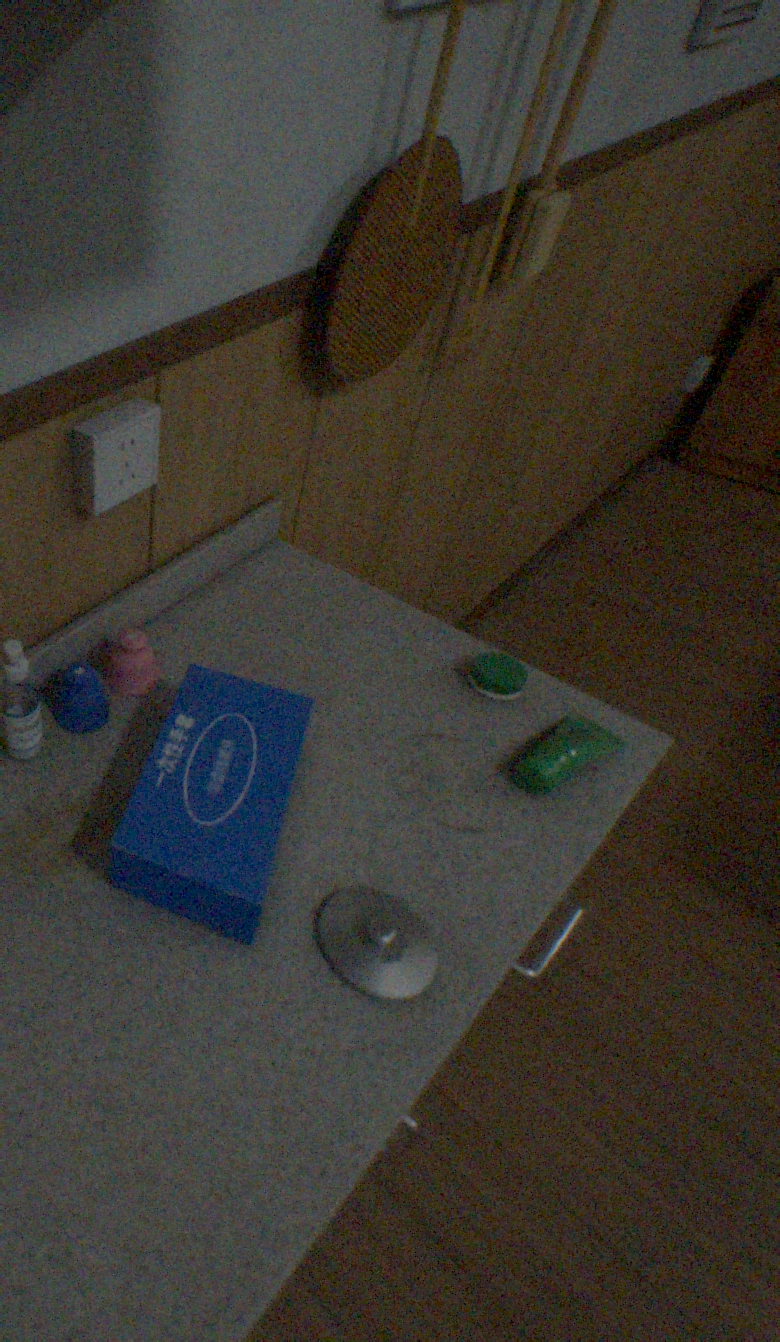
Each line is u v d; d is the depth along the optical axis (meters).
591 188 1.165
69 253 0.587
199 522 0.887
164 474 0.798
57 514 0.717
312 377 0.898
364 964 0.556
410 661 0.803
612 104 1.083
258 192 0.693
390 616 0.859
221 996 0.557
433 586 1.616
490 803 0.663
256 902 0.546
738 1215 1.049
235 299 0.740
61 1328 0.426
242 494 0.921
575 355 1.500
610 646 1.897
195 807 0.611
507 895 0.599
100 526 0.769
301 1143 0.484
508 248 1.022
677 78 1.189
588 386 1.660
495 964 0.559
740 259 2.021
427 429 1.195
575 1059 1.209
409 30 0.722
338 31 0.662
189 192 0.638
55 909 0.619
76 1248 0.453
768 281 2.410
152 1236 0.454
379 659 0.808
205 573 0.916
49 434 0.660
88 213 0.581
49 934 0.603
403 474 1.218
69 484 0.708
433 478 1.313
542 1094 1.176
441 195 0.818
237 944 0.585
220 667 0.818
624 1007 1.262
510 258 1.025
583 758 0.666
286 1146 0.483
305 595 0.899
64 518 0.727
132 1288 0.437
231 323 0.747
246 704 0.692
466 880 0.611
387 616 0.860
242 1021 0.542
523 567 2.057
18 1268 0.448
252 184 0.683
